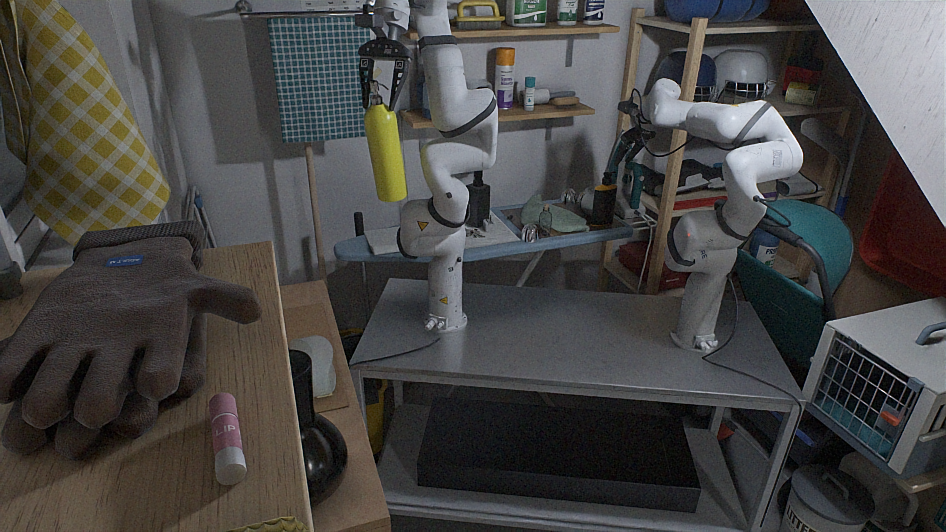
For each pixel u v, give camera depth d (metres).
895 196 2.208
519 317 1.763
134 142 0.933
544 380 1.513
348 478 1.009
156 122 1.531
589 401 2.541
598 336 1.682
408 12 1.257
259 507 0.325
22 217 0.953
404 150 2.099
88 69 0.871
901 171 2.164
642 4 2.202
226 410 0.370
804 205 1.746
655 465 1.806
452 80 1.250
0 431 0.373
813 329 1.818
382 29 1.217
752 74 2.158
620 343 1.653
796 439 2.097
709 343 1.608
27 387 0.368
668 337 1.681
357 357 1.583
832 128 2.487
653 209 2.247
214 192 2.000
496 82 2.072
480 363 1.566
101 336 0.400
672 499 1.758
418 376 1.554
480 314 1.775
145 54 1.522
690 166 2.486
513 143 2.282
